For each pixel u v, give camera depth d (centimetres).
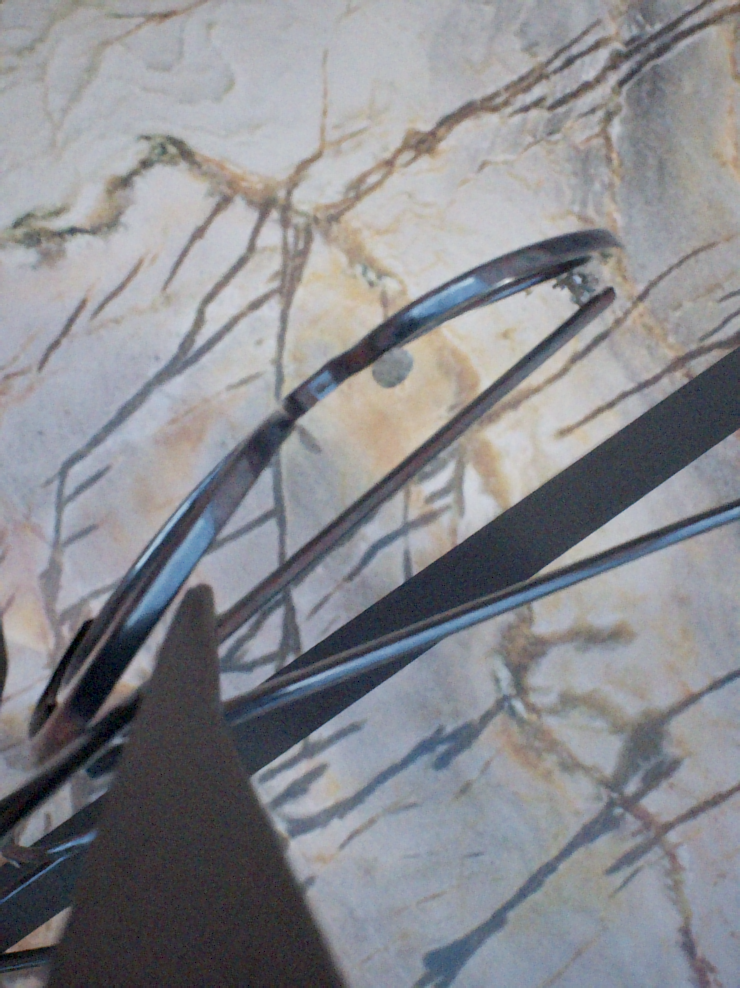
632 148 24.4
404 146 23.8
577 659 24.4
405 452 23.9
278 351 23.5
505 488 24.1
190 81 23.2
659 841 24.7
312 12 23.5
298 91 23.5
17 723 23.0
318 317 23.6
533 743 24.3
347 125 23.6
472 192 24.0
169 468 23.3
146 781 5.5
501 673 24.2
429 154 23.8
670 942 24.8
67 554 23.0
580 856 24.5
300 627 23.7
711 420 24.7
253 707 10.7
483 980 24.3
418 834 24.0
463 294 10.9
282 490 23.6
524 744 24.3
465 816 24.2
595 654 24.4
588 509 24.4
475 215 24.0
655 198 24.5
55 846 19.7
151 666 23.3
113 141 23.0
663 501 24.6
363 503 11.6
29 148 22.8
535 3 24.1
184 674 7.0
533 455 24.2
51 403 23.0
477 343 24.0
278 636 23.6
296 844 23.7
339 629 23.7
